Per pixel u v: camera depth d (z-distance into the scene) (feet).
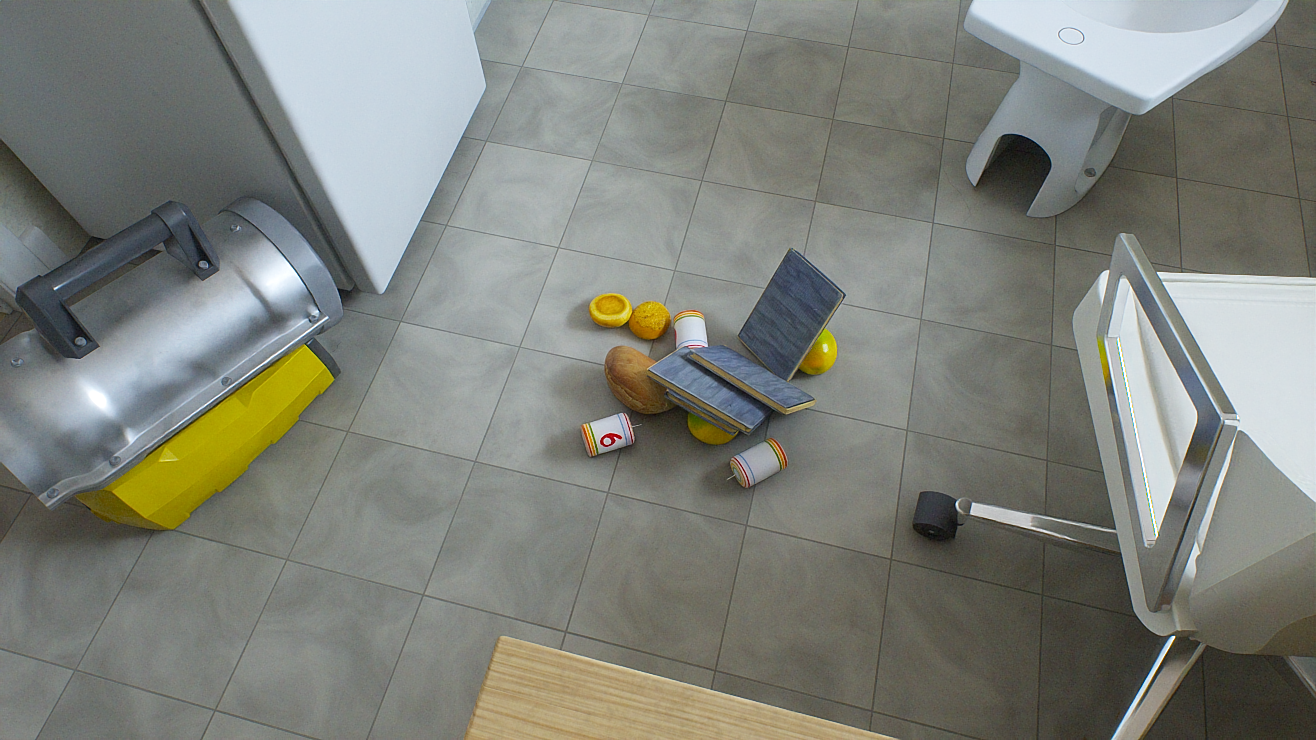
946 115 5.958
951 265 5.327
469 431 4.805
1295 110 5.941
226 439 4.348
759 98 6.061
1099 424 3.219
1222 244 5.382
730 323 5.137
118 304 3.862
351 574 4.412
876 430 4.778
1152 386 3.074
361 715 4.076
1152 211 5.518
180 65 3.761
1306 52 6.224
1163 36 4.254
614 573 4.398
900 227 5.479
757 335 4.955
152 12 3.521
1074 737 3.991
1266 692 4.078
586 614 4.297
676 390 4.476
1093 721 4.024
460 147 5.865
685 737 1.760
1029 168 5.710
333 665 4.190
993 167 5.718
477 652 4.213
